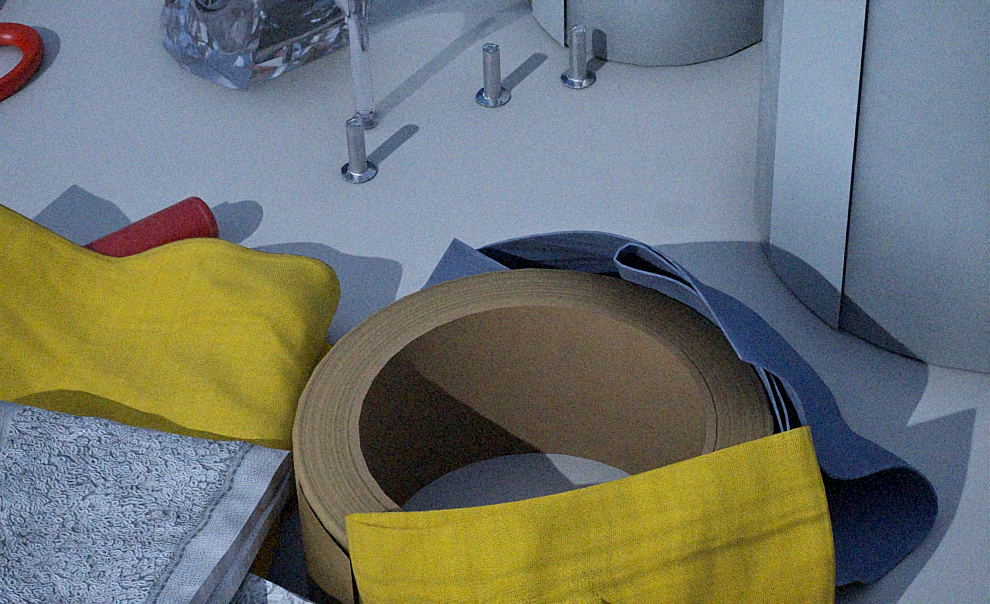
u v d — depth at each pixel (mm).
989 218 590
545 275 583
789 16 601
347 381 557
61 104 723
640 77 724
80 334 626
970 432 607
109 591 523
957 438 605
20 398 611
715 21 719
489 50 706
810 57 597
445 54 736
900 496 587
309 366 605
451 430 593
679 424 570
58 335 625
